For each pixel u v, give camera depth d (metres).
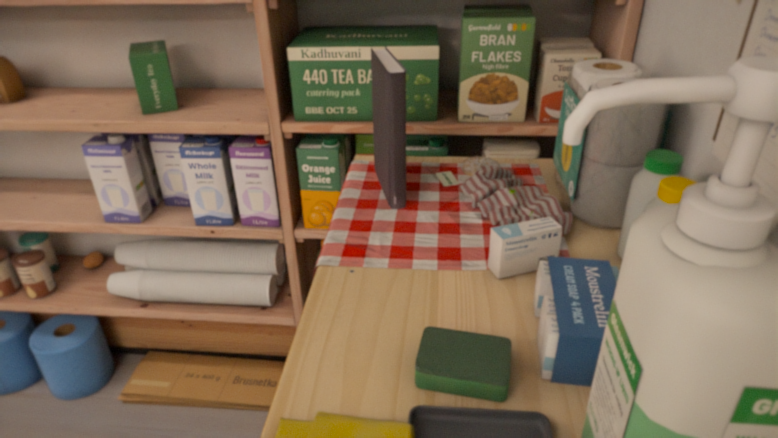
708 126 0.719
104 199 1.291
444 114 1.157
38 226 1.343
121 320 1.745
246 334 1.718
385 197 0.934
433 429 0.531
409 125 1.113
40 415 1.628
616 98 0.300
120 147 1.220
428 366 0.562
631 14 0.965
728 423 0.332
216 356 1.798
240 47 1.307
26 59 1.380
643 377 0.356
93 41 1.338
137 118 1.188
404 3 1.219
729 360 0.310
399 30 1.172
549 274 0.639
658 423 0.353
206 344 1.758
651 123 0.754
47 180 1.534
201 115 1.193
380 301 0.703
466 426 0.533
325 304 0.701
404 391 0.576
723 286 0.309
